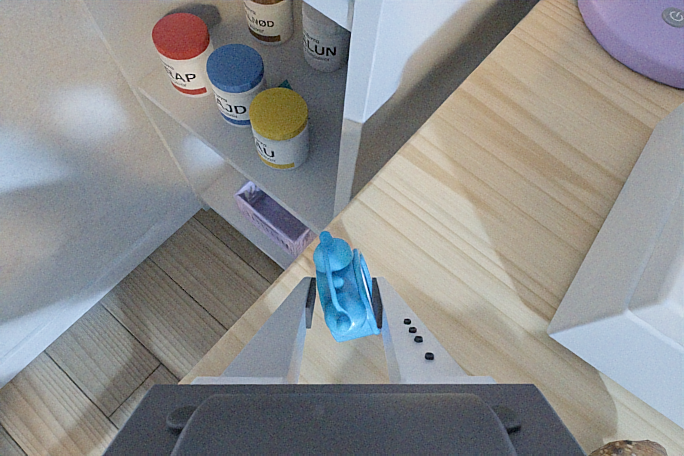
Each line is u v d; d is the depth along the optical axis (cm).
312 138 59.9
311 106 62.0
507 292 22.7
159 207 90.9
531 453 6.6
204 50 55.0
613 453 18.0
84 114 61.3
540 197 25.1
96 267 86.7
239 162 57.6
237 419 5.1
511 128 26.9
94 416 84.5
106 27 52.7
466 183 25.1
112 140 68.6
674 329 14.8
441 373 10.9
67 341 89.5
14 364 83.6
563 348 21.7
